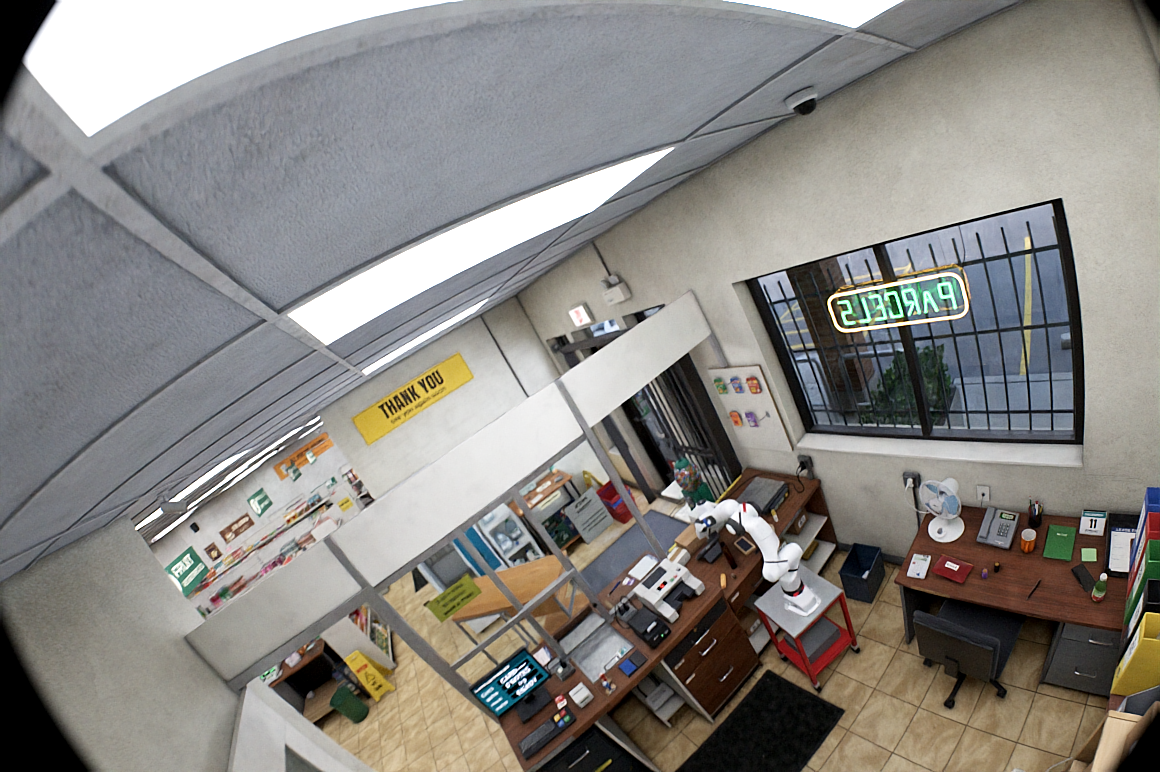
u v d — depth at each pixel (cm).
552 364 537.1
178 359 49.4
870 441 228.7
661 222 262.4
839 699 181.6
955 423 288.5
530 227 134.5
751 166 190.8
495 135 53.6
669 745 206.9
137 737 56.1
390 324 164.4
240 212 32.2
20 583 45.1
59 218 13.6
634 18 38.6
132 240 22.3
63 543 70.7
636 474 492.1
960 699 135.9
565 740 159.1
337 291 76.3
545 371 531.8
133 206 18.9
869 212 157.0
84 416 35.6
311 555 155.3
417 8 22.1
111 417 43.9
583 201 138.3
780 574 187.8
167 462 103.7
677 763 192.0
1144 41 37.5
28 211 10.4
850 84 129.7
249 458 374.7
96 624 70.9
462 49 30.9
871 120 133.6
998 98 90.7
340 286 74.6
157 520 258.5
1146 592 40.5
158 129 15.7
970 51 88.9
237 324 56.5
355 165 39.6
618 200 179.5
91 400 34.6
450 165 55.2
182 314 39.6
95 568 85.8
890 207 148.1
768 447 294.3
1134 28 38.1
